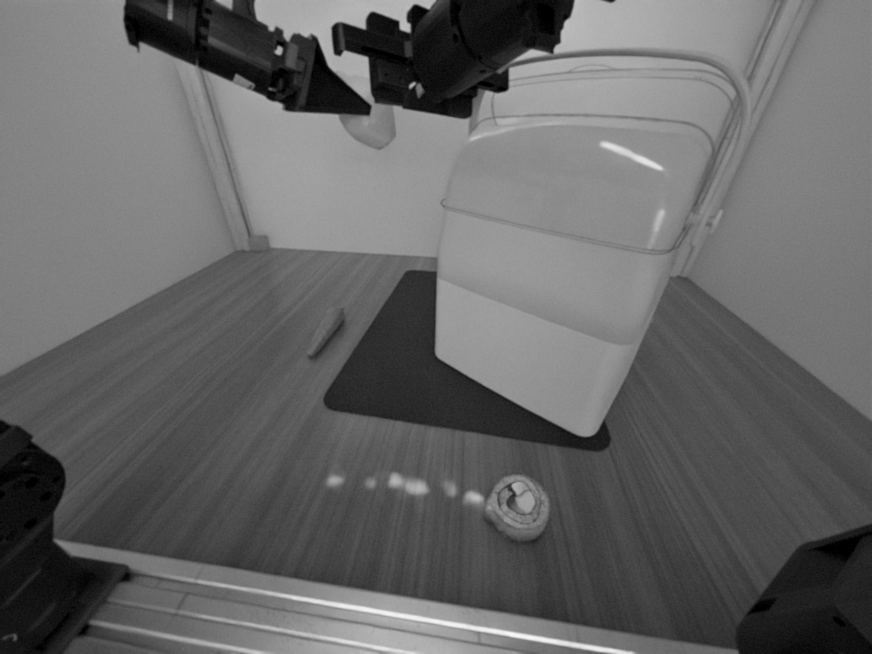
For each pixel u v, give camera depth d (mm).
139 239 645
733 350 544
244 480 339
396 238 877
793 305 530
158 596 233
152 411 416
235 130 784
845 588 114
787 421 416
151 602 230
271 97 338
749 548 291
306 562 277
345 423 404
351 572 272
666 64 626
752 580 271
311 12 651
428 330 578
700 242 749
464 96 312
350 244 902
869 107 446
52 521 194
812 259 506
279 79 333
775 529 305
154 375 473
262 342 545
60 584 209
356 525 303
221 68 301
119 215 606
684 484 342
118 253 609
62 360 499
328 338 547
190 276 764
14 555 178
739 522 310
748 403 442
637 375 487
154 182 666
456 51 223
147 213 657
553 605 255
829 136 495
